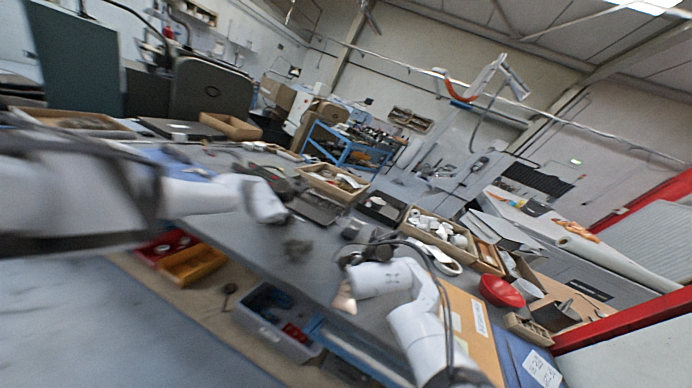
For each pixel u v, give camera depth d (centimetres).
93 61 105.8
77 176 17.6
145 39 157.3
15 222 14.9
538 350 60.7
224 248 54.6
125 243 19.8
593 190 573.7
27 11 87.7
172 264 101.9
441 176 304.0
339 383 85.7
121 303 97.8
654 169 517.6
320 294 51.3
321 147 283.0
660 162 509.6
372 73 677.8
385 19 613.4
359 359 57.6
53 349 78.1
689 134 477.1
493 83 582.3
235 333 88.2
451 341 22.7
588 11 368.3
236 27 487.2
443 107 644.5
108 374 77.5
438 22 574.9
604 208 579.9
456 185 271.6
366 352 52.2
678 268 344.9
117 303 97.2
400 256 78.7
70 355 78.3
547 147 573.9
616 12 349.2
